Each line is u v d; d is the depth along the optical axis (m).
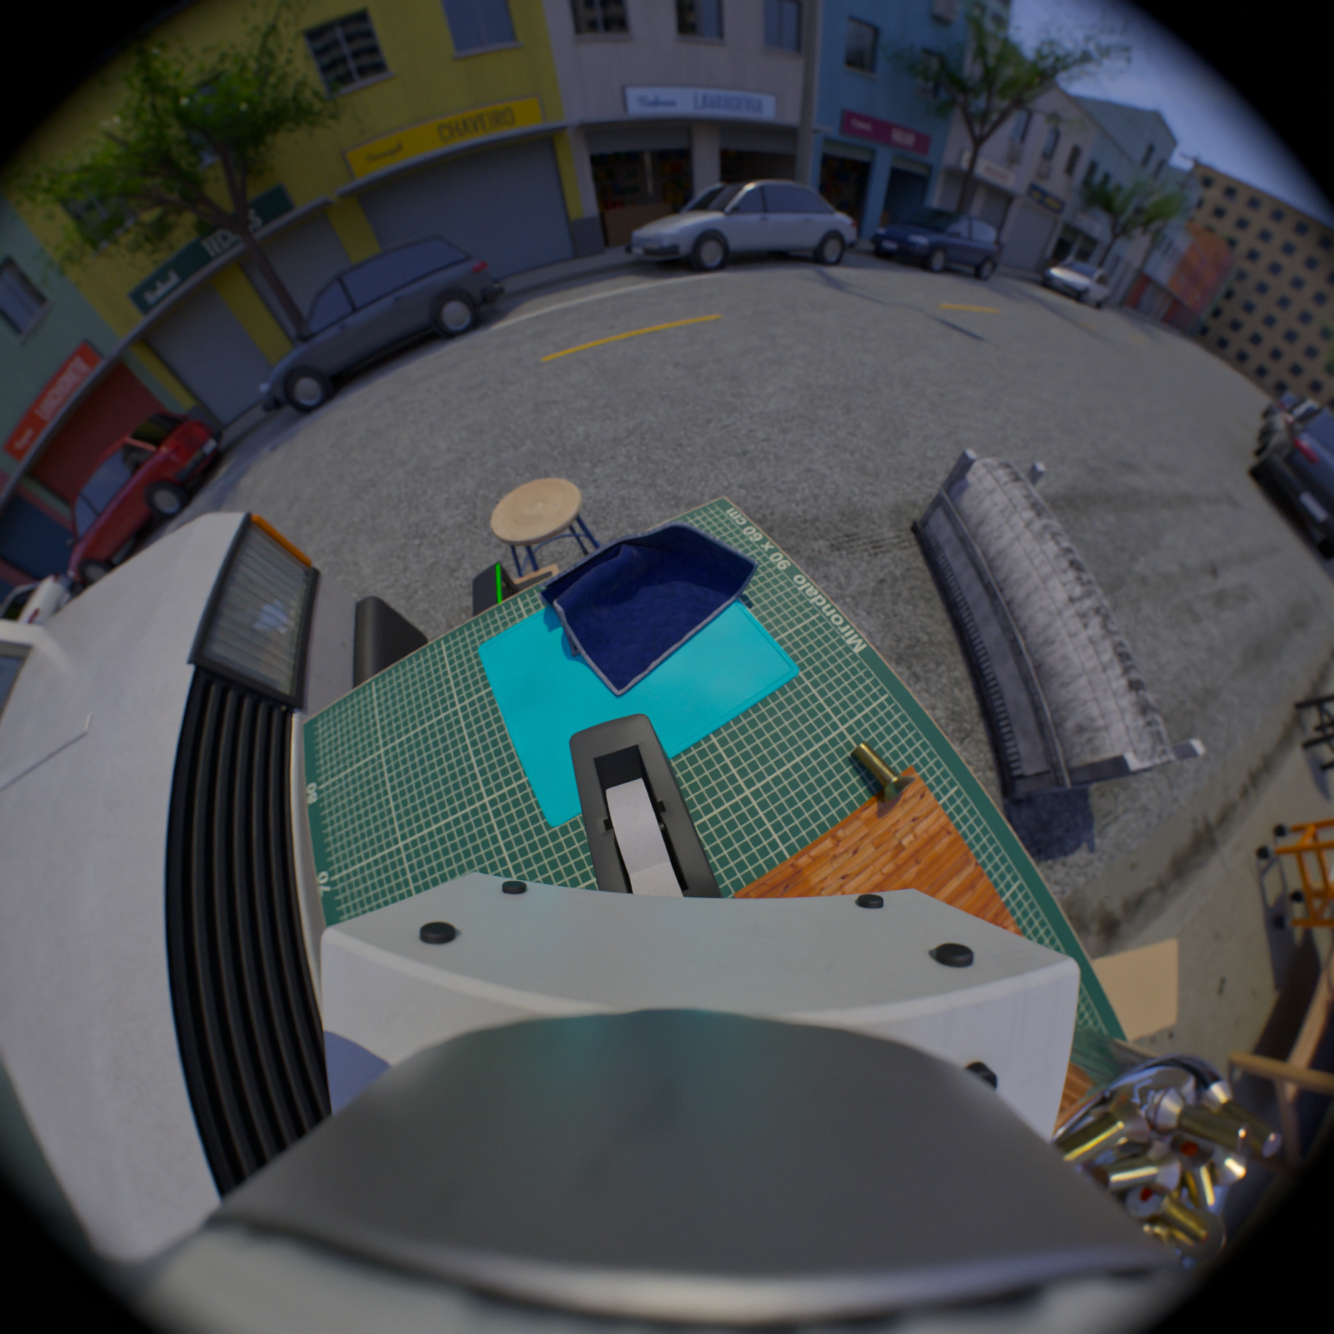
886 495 1.485
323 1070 0.216
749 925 0.062
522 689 0.319
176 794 0.222
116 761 0.188
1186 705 0.836
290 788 0.376
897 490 1.497
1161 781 0.755
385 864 0.259
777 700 0.291
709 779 0.269
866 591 1.260
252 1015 0.187
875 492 1.499
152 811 0.194
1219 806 0.631
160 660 0.261
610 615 0.328
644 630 0.327
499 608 0.366
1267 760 0.600
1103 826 0.759
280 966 0.250
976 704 1.020
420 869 0.256
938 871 0.214
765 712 0.287
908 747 0.259
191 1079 0.103
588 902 0.073
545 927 0.058
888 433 1.724
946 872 0.212
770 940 0.055
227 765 0.296
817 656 0.304
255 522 0.444
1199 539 1.199
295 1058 0.195
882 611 1.215
